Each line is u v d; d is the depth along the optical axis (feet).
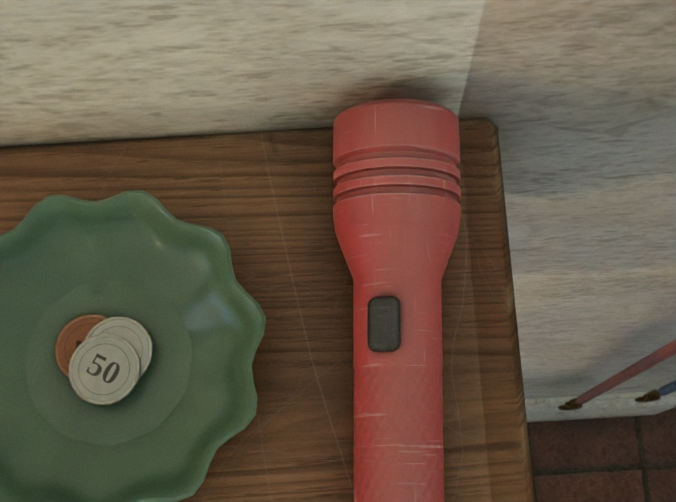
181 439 1.193
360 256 1.168
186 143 1.316
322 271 1.273
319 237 1.284
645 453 5.027
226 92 1.208
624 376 3.198
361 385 1.154
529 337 3.009
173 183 1.303
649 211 1.799
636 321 2.854
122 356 1.214
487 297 1.263
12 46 1.066
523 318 2.712
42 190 1.303
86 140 1.328
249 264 1.277
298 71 1.164
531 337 3.011
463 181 1.299
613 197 1.706
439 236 1.163
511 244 1.963
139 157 1.312
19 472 1.173
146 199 1.215
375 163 1.158
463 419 1.228
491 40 1.117
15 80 1.144
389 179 1.151
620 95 1.286
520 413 1.232
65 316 1.250
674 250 2.085
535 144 1.439
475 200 1.293
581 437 5.049
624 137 1.433
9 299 1.234
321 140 1.314
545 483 4.999
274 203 1.295
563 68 1.198
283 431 1.228
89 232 1.241
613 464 5.017
